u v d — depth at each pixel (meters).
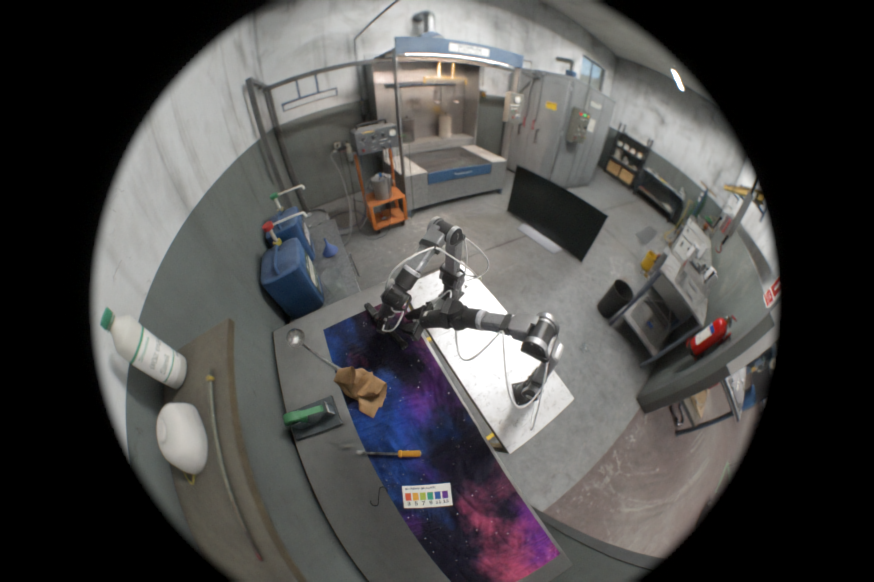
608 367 1.576
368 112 2.281
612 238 2.667
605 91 2.938
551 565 0.299
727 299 0.728
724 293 0.822
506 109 1.955
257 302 0.797
